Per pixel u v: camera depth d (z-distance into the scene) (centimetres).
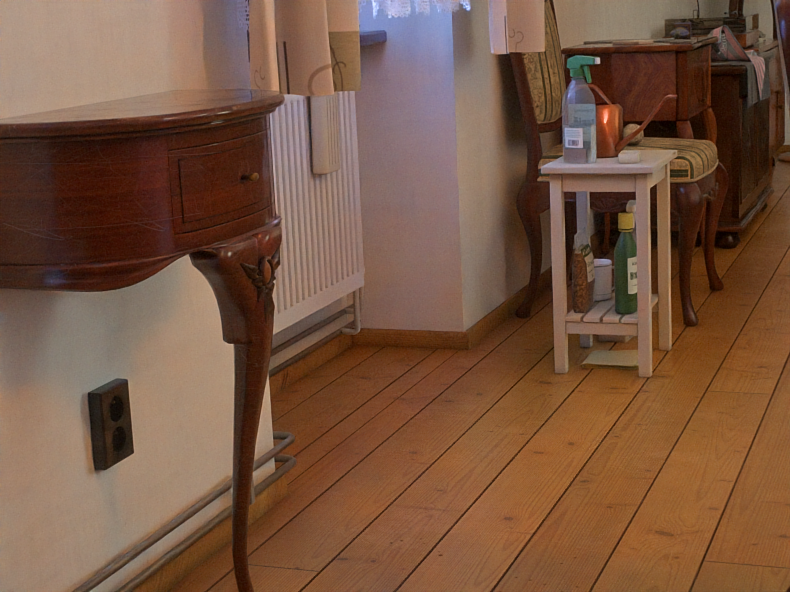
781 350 368.5
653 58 443.6
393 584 235.3
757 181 545.4
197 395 248.3
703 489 271.9
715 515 258.6
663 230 367.3
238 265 201.1
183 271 242.7
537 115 409.1
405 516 265.2
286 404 340.9
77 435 214.2
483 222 398.8
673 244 519.9
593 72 450.5
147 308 232.0
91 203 188.0
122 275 190.0
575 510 264.3
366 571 241.0
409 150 379.7
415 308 387.9
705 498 267.2
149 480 234.0
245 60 261.9
